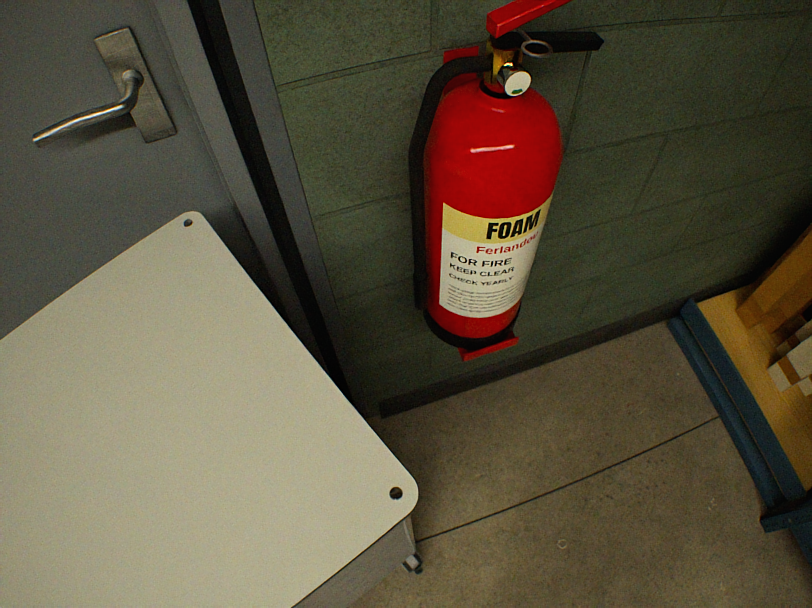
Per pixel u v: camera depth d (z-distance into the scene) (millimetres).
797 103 756
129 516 397
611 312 1286
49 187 559
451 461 1277
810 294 1157
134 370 470
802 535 989
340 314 866
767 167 915
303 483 412
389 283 835
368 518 396
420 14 454
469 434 1312
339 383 1399
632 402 1336
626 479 1229
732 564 1091
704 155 809
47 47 423
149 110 528
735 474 1210
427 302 698
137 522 394
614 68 584
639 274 1142
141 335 491
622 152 734
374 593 1116
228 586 368
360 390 1170
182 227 563
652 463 1245
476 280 593
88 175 570
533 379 1385
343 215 663
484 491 1234
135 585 366
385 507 400
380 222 700
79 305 513
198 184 650
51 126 446
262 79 460
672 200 904
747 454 1201
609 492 1215
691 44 579
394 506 401
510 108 439
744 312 1334
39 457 423
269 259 733
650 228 970
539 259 929
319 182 600
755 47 611
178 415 446
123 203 628
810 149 910
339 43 455
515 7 374
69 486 410
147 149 575
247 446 430
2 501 400
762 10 554
